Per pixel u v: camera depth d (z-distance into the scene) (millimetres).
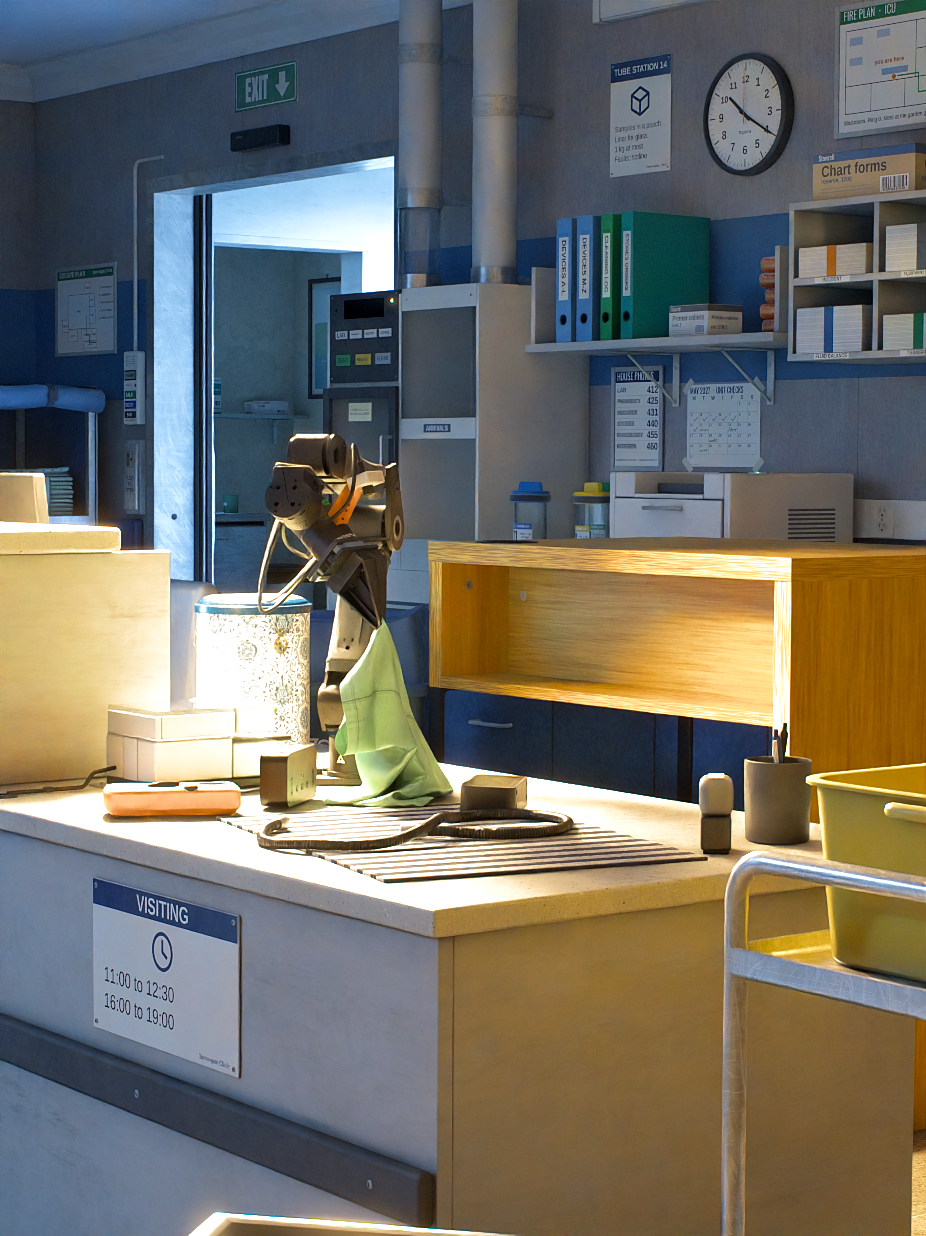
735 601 4725
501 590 5228
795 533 5997
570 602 5089
